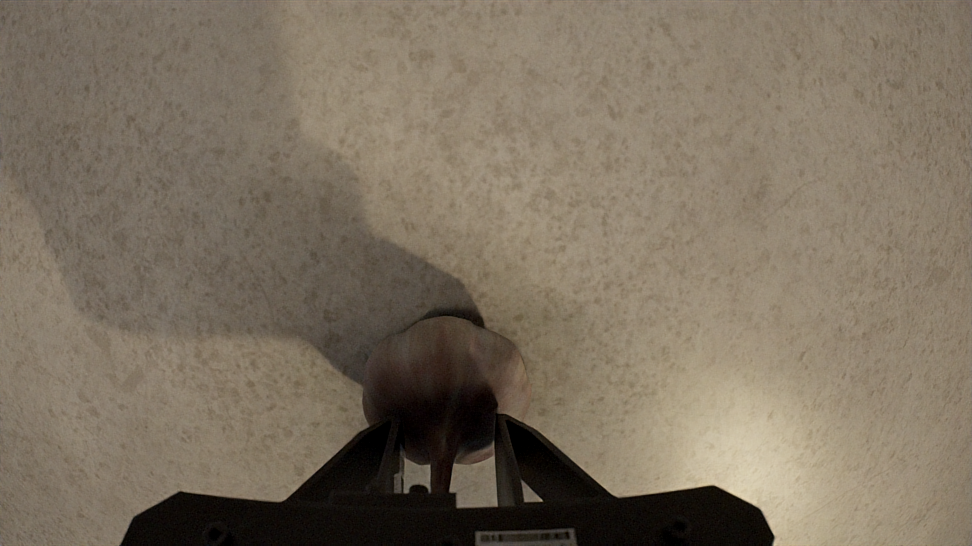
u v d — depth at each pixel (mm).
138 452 181
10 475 180
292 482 189
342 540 66
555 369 185
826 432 210
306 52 149
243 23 144
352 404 182
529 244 172
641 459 200
